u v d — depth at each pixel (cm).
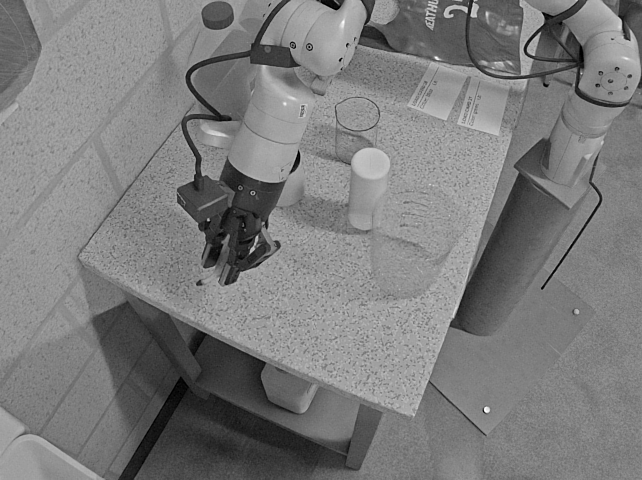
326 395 130.1
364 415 86.3
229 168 67.4
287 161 67.0
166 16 91.7
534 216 113.4
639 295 167.3
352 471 132.9
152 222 90.1
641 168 202.5
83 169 82.1
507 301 140.6
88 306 92.1
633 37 89.9
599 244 180.9
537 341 157.2
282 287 83.4
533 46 120.9
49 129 72.8
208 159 99.3
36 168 72.1
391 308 81.4
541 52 245.0
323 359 75.8
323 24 61.9
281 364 75.6
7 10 45.1
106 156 86.8
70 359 90.2
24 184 70.5
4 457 59.2
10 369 75.0
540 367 151.5
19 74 48.6
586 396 145.6
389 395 72.2
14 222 70.2
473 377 150.2
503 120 106.7
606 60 86.5
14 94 52.0
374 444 138.2
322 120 106.0
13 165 67.8
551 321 161.5
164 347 113.7
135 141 93.5
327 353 76.4
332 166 99.0
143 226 89.5
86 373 96.2
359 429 95.2
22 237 72.4
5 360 73.5
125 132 90.1
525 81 113.8
